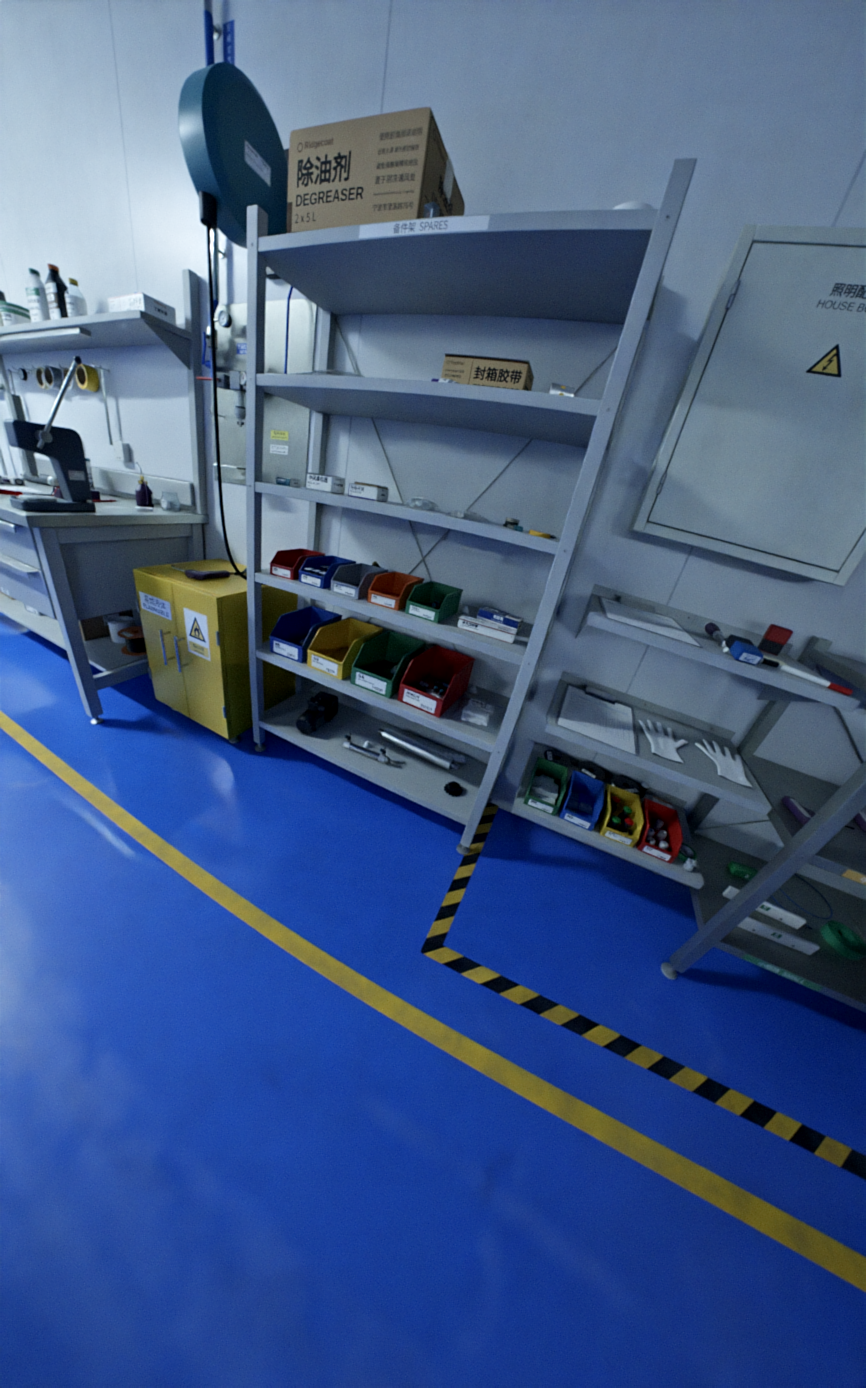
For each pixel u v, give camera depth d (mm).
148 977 778
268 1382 400
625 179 704
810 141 582
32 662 1776
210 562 1574
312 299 981
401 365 1053
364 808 1385
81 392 1613
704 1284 517
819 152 583
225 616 1247
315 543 1402
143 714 1597
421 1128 649
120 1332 409
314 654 1244
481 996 882
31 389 1760
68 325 1224
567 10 629
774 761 1047
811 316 606
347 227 695
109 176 1158
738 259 615
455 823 1400
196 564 1510
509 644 983
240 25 841
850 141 563
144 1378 386
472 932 1032
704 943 894
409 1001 847
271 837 1191
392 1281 486
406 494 1211
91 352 1492
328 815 1322
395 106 798
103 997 725
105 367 1492
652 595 1029
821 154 583
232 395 1313
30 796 1112
